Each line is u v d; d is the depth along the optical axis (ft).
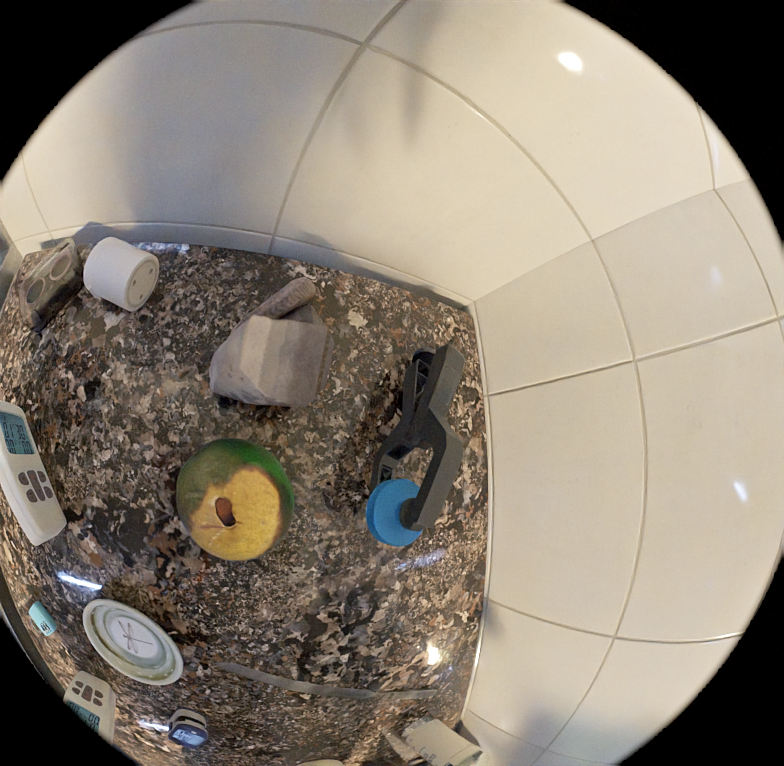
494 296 1.089
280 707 0.429
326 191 0.575
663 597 0.300
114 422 0.430
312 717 0.459
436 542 0.854
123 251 0.357
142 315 0.495
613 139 0.233
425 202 0.625
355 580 0.682
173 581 0.429
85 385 0.387
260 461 0.437
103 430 0.408
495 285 1.045
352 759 0.412
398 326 0.921
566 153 0.352
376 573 0.720
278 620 0.541
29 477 0.188
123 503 0.408
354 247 0.827
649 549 0.421
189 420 0.542
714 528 0.221
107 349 0.433
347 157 0.468
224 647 0.436
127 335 0.469
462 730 0.708
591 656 0.425
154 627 0.309
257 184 0.509
